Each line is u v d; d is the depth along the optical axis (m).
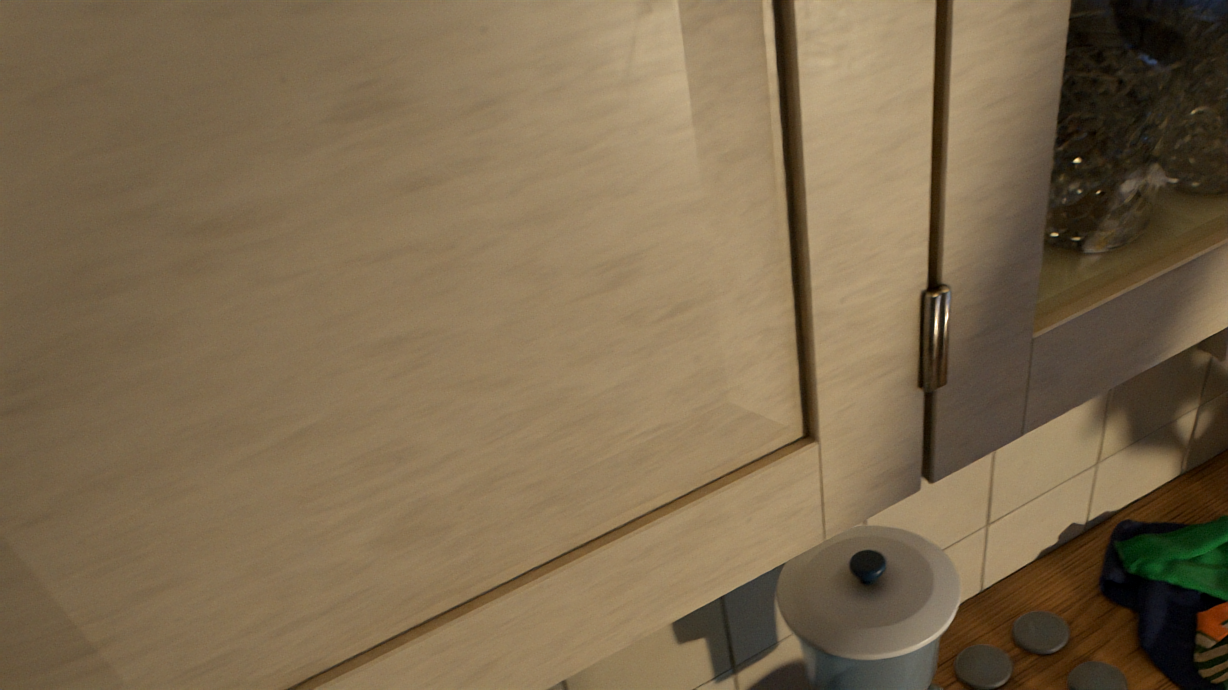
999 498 1.127
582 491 0.397
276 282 0.292
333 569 0.355
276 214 0.282
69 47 0.238
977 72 0.382
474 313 0.329
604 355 0.365
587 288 0.346
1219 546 1.239
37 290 0.262
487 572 0.397
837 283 0.403
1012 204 0.430
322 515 0.341
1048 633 1.163
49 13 0.233
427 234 0.307
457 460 0.357
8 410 0.273
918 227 0.409
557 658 0.438
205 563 0.328
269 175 0.275
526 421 0.363
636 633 0.456
